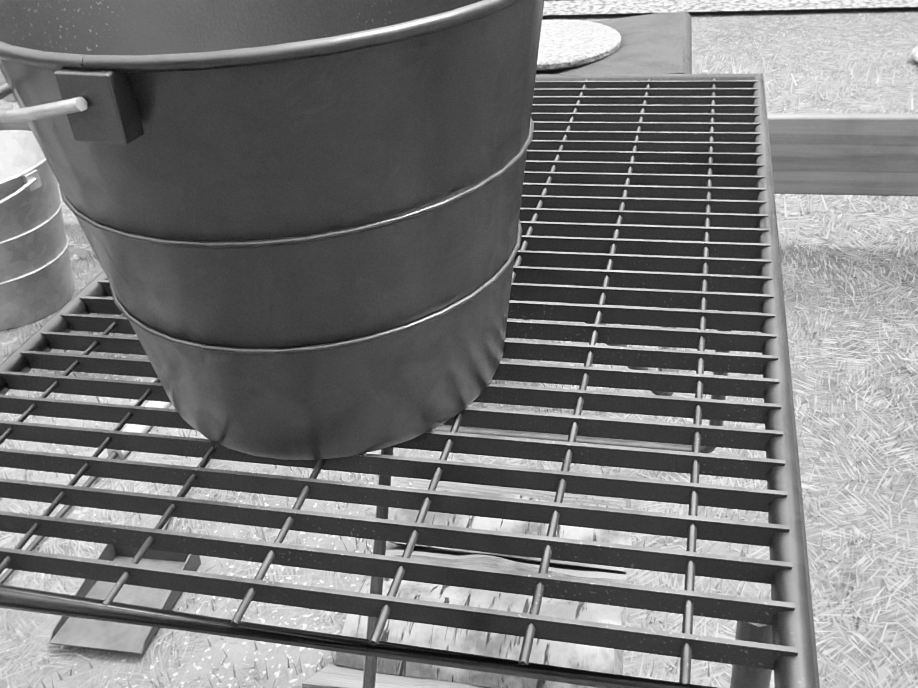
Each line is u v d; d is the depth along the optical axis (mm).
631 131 811
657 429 481
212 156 362
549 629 384
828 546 1017
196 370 450
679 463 462
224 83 342
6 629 1014
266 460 494
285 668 942
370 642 384
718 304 583
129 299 447
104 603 411
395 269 411
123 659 968
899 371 1255
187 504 460
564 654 839
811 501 1076
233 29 556
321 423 457
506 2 368
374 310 420
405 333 436
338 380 440
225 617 1003
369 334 427
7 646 994
